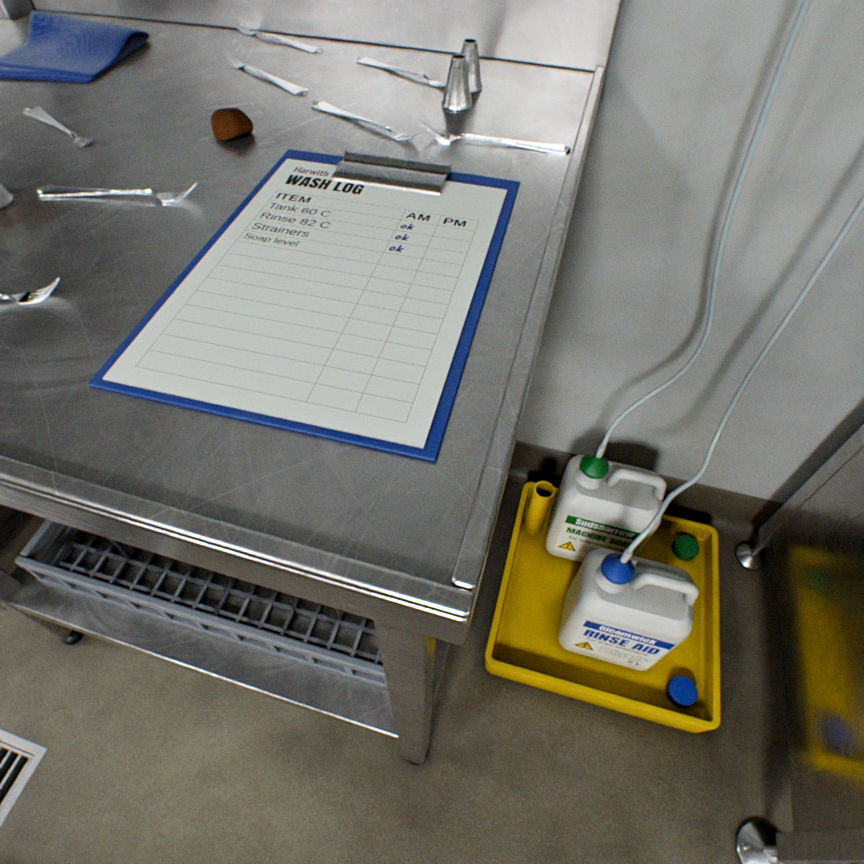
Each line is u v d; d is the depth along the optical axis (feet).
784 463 3.684
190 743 3.338
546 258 1.401
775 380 3.198
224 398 1.119
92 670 3.580
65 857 2.976
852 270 2.591
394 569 0.919
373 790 3.210
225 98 2.016
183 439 1.073
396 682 1.746
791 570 3.380
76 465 1.033
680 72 2.192
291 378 1.154
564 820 3.133
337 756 3.314
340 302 1.303
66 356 1.205
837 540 2.982
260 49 2.319
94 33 2.225
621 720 3.457
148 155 1.751
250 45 2.347
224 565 0.990
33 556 2.959
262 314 1.273
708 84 2.196
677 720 3.258
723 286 2.847
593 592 3.053
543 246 1.477
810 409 3.284
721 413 3.508
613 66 2.243
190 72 2.163
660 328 3.153
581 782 3.249
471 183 1.649
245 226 1.487
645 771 3.286
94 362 1.195
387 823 3.113
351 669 2.697
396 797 3.191
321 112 1.950
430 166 1.652
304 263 1.392
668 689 3.417
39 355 1.205
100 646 3.674
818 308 2.787
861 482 2.891
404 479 1.026
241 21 2.437
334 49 2.326
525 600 3.804
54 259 1.416
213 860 2.990
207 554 0.970
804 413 3.319
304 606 3.089
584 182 2.643
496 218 1.528
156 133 1.843
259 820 3.109
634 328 3.204
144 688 3.522
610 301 3.111
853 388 3.086
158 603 2.767
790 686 3.082
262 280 1.348
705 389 3.397
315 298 1.310
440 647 2.966
